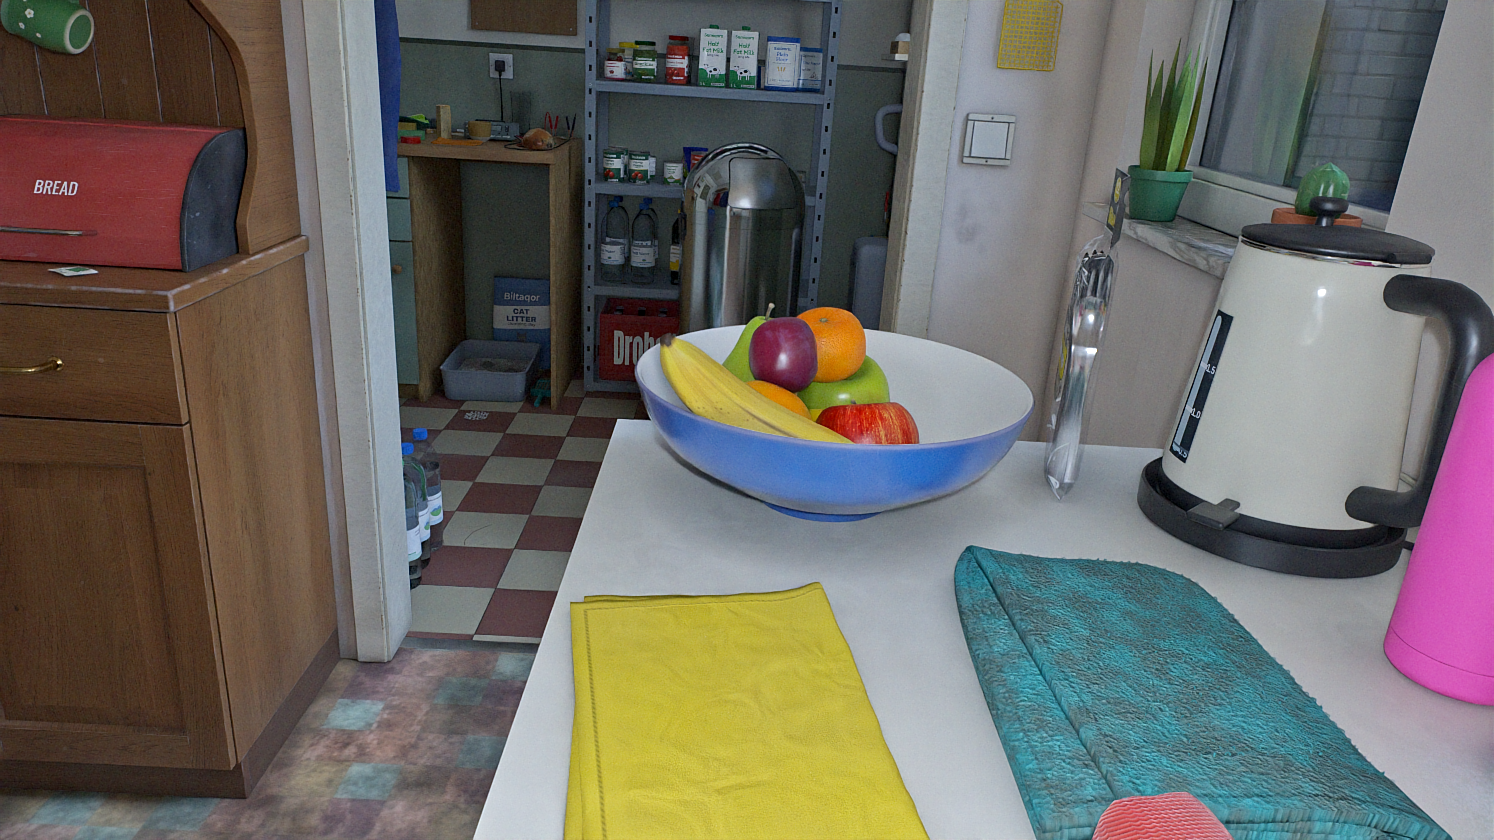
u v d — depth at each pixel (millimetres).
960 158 1740
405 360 3474
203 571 1507
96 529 1483
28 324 1376
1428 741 523
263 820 1645
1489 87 808
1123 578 625
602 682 519
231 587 1592
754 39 3416
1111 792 444
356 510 1955
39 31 1428
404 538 2129
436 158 3533
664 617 583
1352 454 674
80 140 1496
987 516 754
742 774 462
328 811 1672
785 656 553
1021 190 1759
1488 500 525
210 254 1517
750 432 619
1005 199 1764
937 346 841
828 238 3941
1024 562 635
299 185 1755
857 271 3309
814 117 3786
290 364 1763
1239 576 686
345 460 1919
